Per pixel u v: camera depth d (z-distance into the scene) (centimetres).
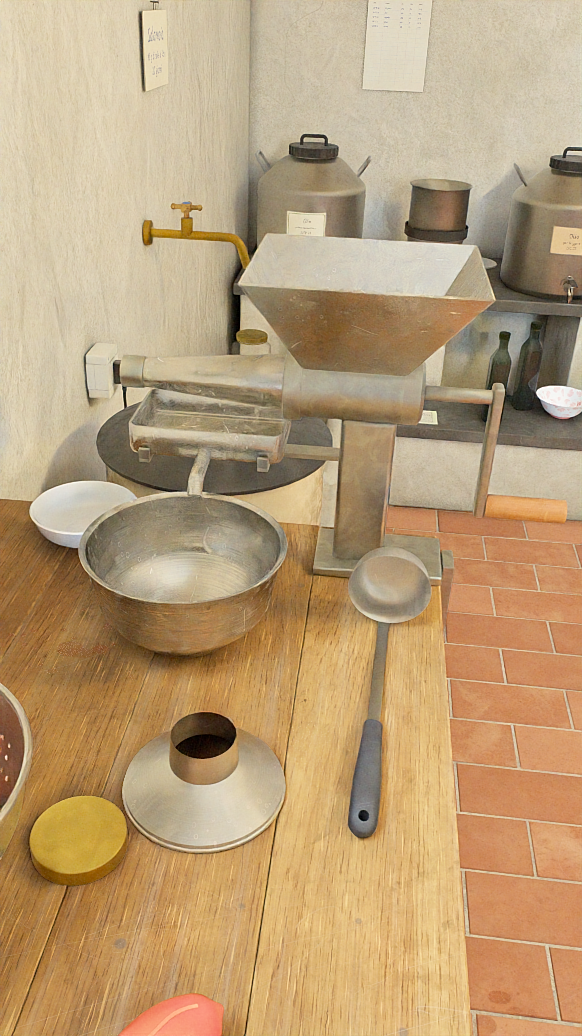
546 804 185.1
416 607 94.9
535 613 243.0
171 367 95.5
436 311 81.3
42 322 134.3
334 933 63.8
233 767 72.2
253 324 300.2
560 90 301.5
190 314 243.2
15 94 117.5
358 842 70.8
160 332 209.4
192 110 223.2
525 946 156.9
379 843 70.8
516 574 259.2
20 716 64.1
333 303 81.9
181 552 99.1
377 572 96.7
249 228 336.9
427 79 304.2
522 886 167.6
